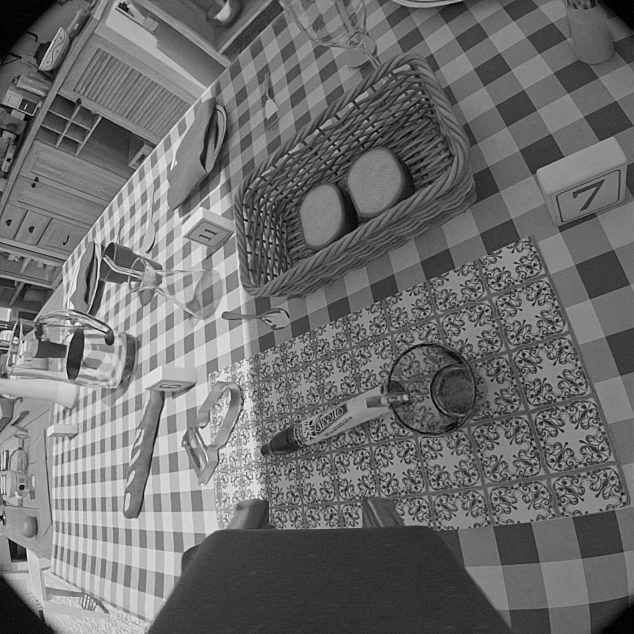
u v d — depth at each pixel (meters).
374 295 0.379
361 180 0.375
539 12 0.316
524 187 0.303
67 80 1.826
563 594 0.224
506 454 0.274
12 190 2.444
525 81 0.317
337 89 0.479
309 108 0.508
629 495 0.217
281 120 0.545
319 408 0.395
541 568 0.240
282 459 0.414
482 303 0.308
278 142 0.538
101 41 1.682
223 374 0.512
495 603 0.250
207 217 0.525
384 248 0.361
